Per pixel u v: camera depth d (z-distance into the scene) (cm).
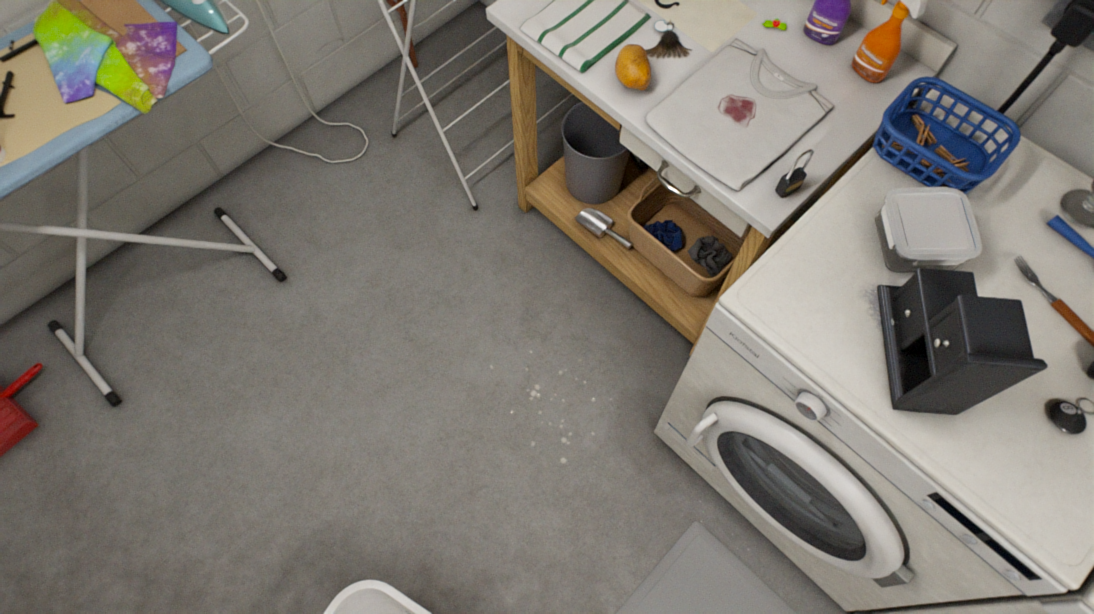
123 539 206.8
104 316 235.4
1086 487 117.9
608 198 233.9
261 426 220.3
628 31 168.8
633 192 237.2
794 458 143.0
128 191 233.7
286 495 211.7
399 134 266.3
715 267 222.1
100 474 214.4
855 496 138.0
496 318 235.5
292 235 248.2
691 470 215.0
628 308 237.1
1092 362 123.6
